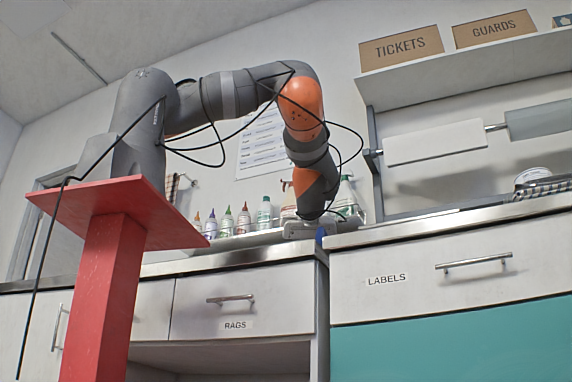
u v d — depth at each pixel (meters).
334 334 0.969
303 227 1.600
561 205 0.854
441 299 0.903
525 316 0.807
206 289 1.176
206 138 2.397
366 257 1.025
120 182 0.826
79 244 3.342
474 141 1.443
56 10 2.578
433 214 1.168
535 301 0.811
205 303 1.156
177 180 2.226
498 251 0.894
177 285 1.225
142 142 1.014
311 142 1.289
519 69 1.660
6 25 2.647
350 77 2.155
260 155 2.156
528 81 1.713
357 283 1.004
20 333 1.440
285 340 1.033
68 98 3.362
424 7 2.177
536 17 1.842
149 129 1.034
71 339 0.814
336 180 1.464
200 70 2.743
